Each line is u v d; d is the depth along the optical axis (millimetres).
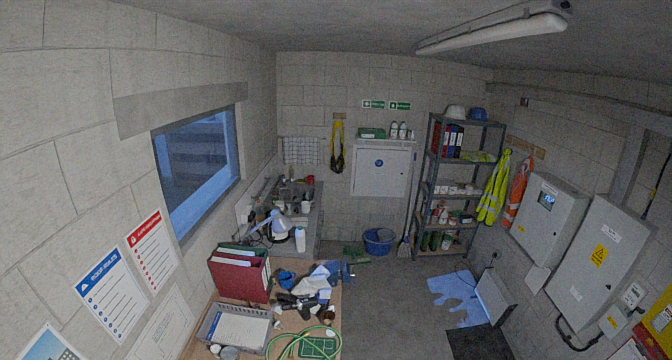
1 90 203
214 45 1132
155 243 763
